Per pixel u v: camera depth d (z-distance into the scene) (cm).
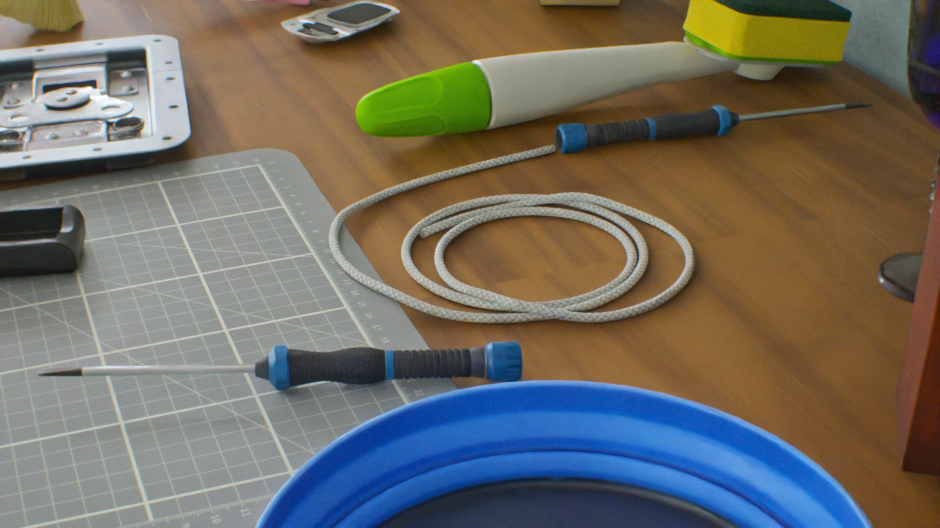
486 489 47.2
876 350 55.3
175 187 68.4
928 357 45.3
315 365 52.3
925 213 65.8
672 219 65.5
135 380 53.5
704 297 59.2
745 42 76.8
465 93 72.1
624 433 47.3
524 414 47.6
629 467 46.9
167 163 70.9
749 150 72.3
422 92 71.8
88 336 56.3
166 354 55.1
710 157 71.5
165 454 49.3
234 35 88.7
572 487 47.3
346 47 86.3
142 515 46.3
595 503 46.5
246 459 49.0
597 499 46.7
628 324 57.3
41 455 49.2
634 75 76.3
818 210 66.2
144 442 49.9
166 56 80.6
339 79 81.6
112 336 56.3
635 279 59.9
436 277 61.0
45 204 67.0
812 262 61.7
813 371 54.1
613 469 47.0
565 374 54.2
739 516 44.9
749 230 64.4
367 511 44.9
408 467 46.5
